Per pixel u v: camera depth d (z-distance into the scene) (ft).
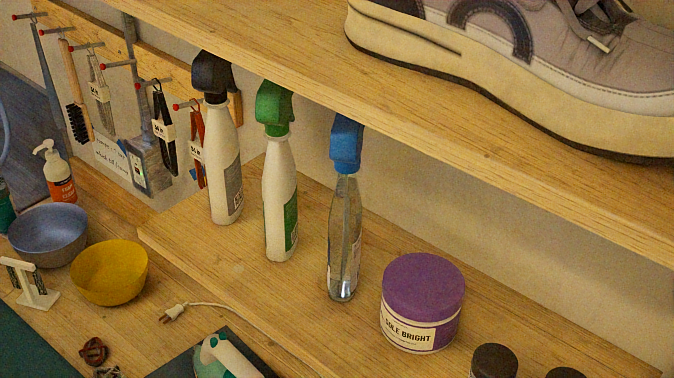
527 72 1.466
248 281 2.600
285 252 2.657
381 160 2.756
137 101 3.763
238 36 1.836
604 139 1.364
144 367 3.739
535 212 2.350
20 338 3.872
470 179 2.481
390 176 2.765
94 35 3.772
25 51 4.674
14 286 4.055
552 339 2.399
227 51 1.830
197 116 3.250
